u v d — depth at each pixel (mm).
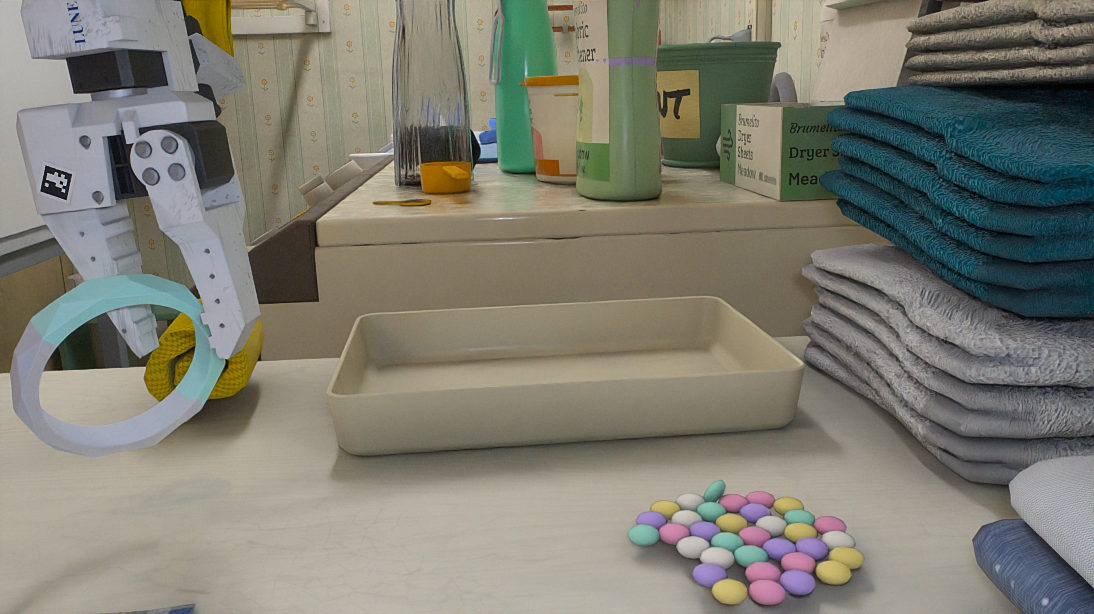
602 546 361
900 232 460
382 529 381
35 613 326
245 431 497
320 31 2721
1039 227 358
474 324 609
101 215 354
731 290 757
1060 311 374
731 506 373
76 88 341
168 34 362
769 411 466
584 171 796
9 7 1783
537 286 746
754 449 452
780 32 1788
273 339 742
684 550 339
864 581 330
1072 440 397
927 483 408
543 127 918
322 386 569
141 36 343
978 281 406
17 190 1784
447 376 572
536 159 946
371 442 449
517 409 451
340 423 447
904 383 435
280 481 431
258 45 2739
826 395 525
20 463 462
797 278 759
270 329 740
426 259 735
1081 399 385
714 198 774
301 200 2853
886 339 461
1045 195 358
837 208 747
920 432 419
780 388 463
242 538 377
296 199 2851
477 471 436
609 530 374
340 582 341
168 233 345
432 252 734
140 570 354
